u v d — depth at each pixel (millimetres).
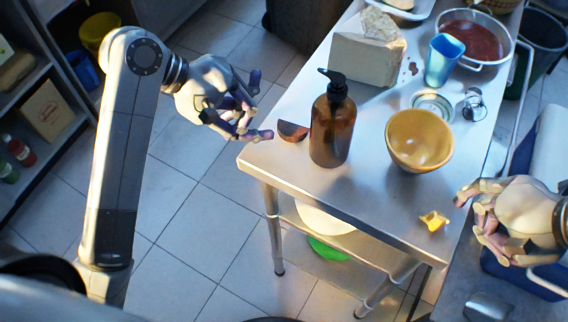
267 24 2031
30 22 1256
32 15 1265
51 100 1554
